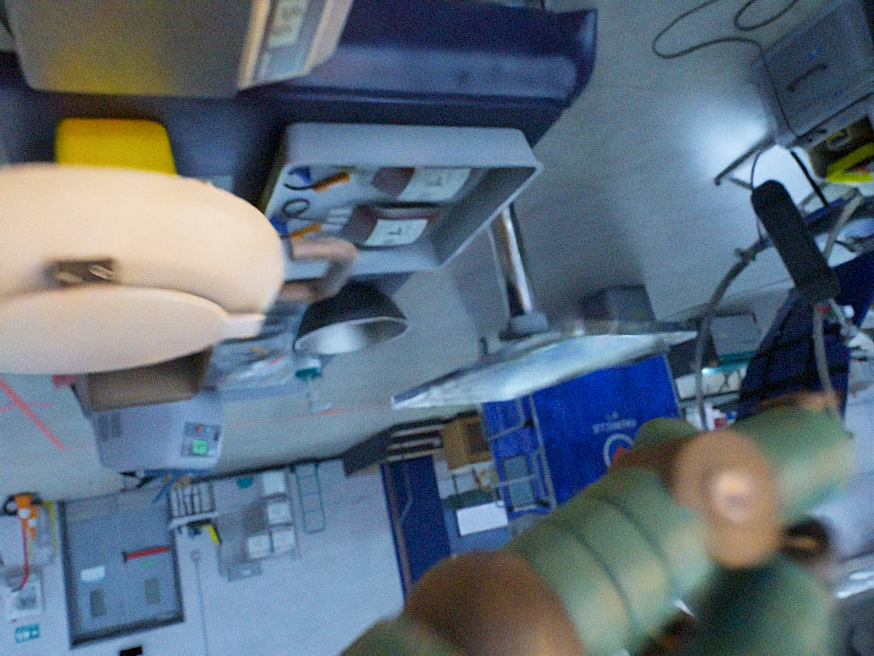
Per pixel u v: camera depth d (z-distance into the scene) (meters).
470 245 3.689
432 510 11.077
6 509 9.499
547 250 4.021
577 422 5.221
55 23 0.586
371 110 0.912
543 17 1.016
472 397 2.234
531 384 2.229
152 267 0.264
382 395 7.609
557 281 4.682
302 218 1.167
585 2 1.986
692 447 0.091
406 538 10.807
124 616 11.075
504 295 1.982
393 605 12.390
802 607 0.097
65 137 0.793
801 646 0.092
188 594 11.265
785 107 2.390
